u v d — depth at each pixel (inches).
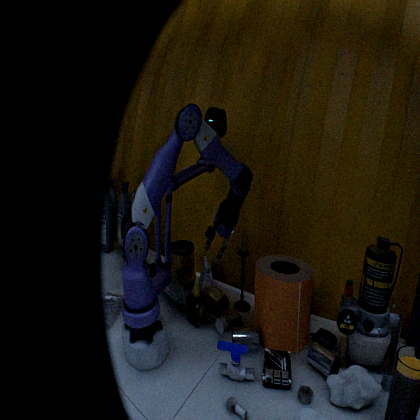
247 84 30.58
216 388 17.14
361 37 30.85
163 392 13.50
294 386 21.15
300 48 29.72
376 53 30.13
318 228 35.92
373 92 31.20
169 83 29.38
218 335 22.78
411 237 35.91
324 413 19.59
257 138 33.36
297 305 24.12
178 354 17.77
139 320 13.38
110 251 23.54
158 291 18.91
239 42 29.19
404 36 29.82
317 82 31.19
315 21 28.90
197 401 15.00
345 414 20.16
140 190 12.89
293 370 22.89
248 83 30.61
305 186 34.23
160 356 15.41
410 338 30.90
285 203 33.82
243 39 28.82
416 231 35.49
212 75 30.69
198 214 35.25
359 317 25.86
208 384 17.03
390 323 26.54
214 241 34.70
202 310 22.55
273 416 17.46
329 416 19.47
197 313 22.04
